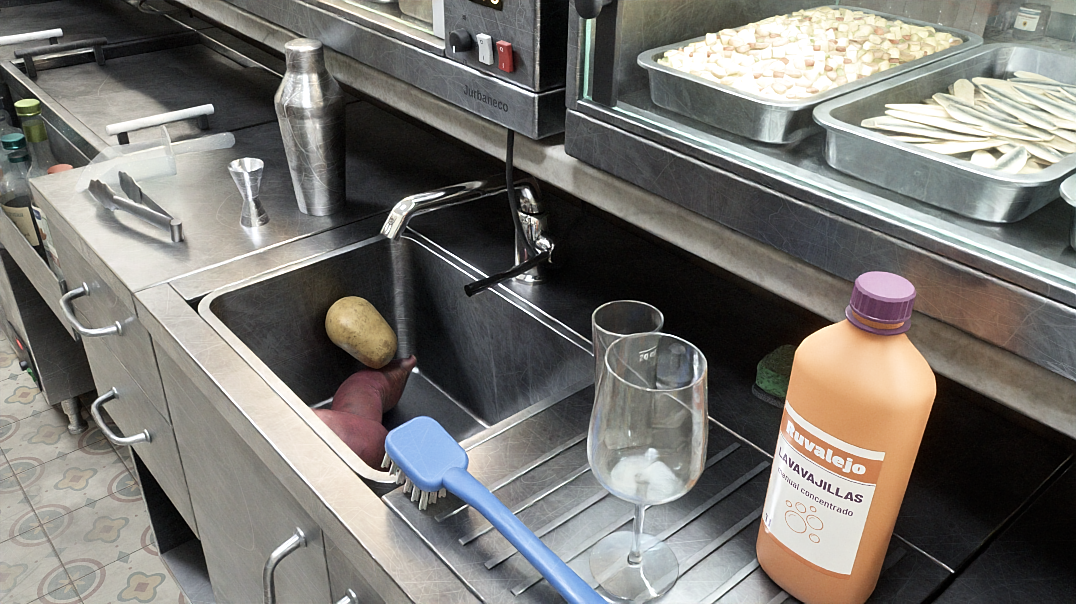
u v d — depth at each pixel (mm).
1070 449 813
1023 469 787
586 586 645
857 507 590
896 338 554
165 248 1105
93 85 1685
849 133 641
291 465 777
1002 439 821
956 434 826
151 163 1325
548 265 1034
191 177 1285
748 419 839
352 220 1179
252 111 1536
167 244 1113
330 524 742
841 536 607
